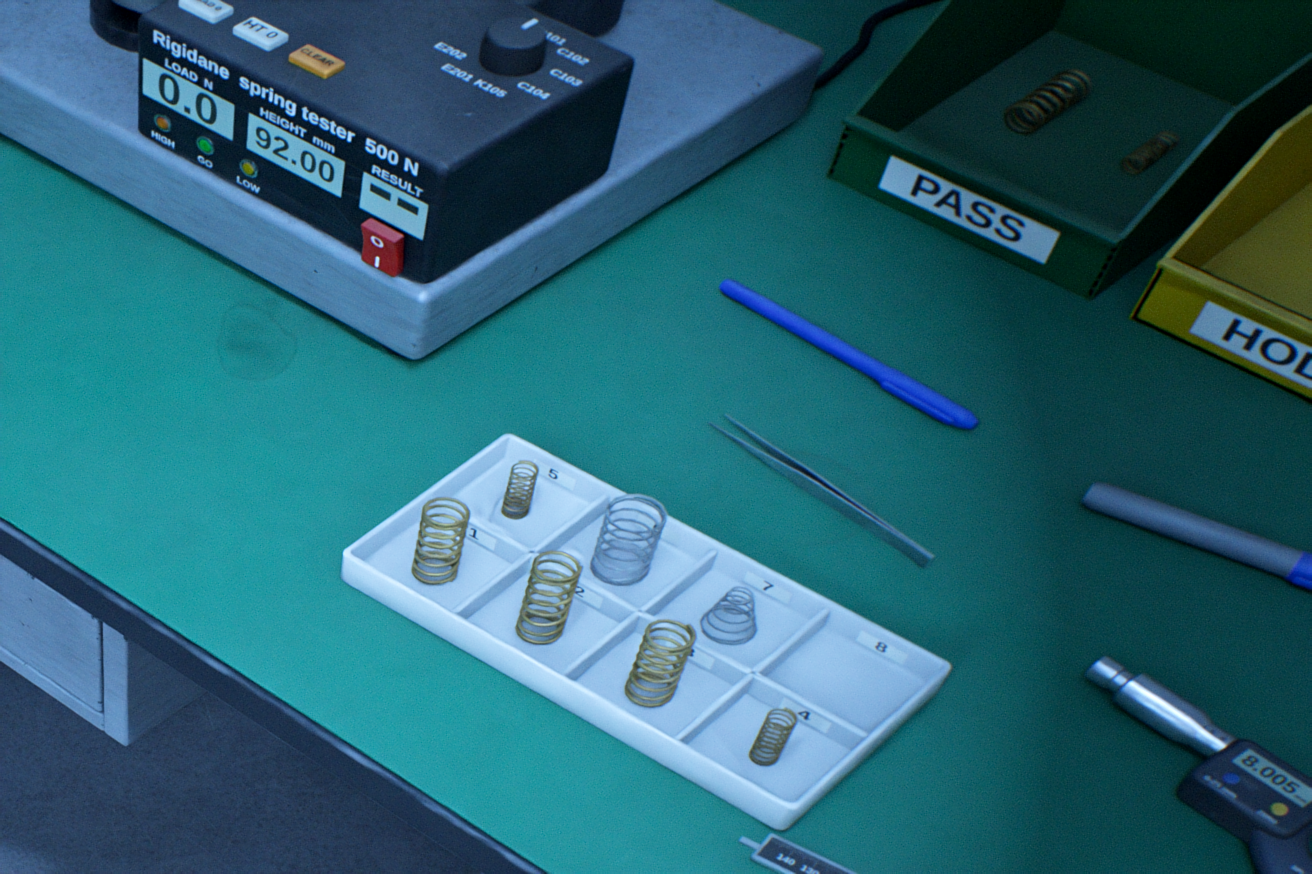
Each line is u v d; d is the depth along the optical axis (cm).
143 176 114.7
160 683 117.3
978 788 94.6
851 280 115.0
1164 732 95.4
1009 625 100.3
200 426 108.4
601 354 111.5
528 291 114.5
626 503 102.7
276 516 104.6
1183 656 99.1
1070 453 107.1
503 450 105.7
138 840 185.0
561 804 94.1
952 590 101.6
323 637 100.0
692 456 107.0
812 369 110.8
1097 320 113.0
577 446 107.5
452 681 98.3
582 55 104.9
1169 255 109.1
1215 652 99.3
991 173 119.8
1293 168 114.1
